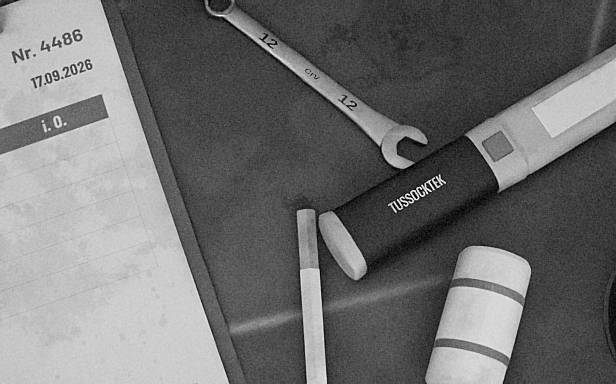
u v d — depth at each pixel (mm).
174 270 736
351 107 763
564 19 784
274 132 765
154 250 740
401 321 728
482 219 746
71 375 718
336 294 734
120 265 737
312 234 735
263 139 764
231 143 763
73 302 731
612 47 757
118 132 763
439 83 772
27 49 781
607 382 714
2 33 785
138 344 723
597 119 740
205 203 752
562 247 739
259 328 729
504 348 686
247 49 782
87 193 751
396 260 739
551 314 727
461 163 726
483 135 733
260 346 725
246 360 723
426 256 739
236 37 785
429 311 729
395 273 737
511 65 775
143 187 752
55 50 780
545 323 726
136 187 752
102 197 750
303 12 789
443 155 729
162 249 740
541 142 735
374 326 727
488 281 690
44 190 752
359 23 786
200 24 788
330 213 718
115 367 719
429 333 726
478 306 687
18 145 761
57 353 722
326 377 719
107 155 758
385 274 737
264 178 756
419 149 760
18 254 740
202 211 751
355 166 757
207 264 741
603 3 787
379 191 722
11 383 717
